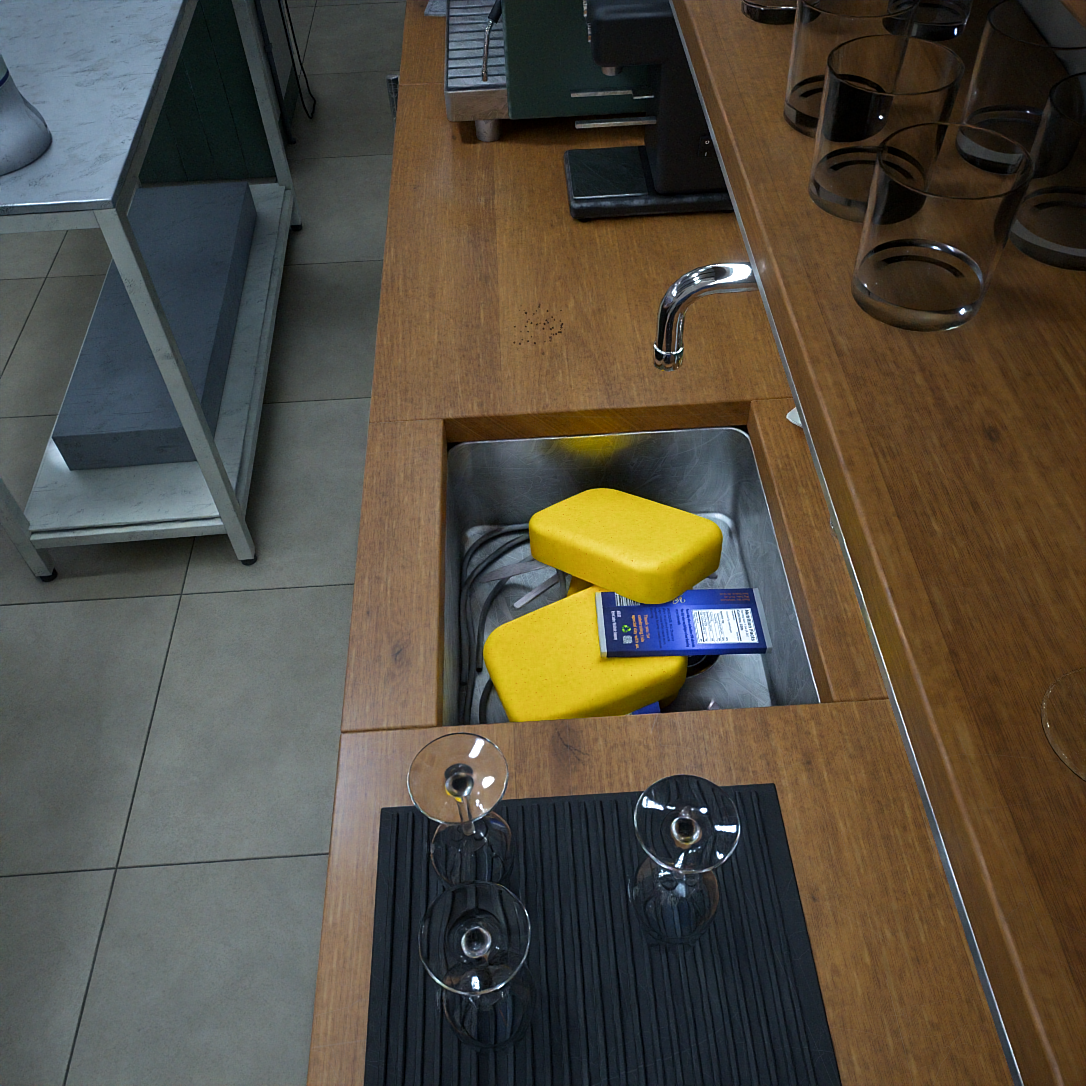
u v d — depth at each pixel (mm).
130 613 2128
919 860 782
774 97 792
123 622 2113
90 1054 1574
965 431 544
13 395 2598
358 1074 697
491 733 866
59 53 1876
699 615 1028
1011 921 376
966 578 479
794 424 1103
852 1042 701
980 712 433
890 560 488
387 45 3863
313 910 1706
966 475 523
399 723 875
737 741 854
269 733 1930
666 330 798
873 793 819
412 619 948
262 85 2723
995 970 382
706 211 1382
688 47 908
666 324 793
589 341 1208
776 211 688
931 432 544
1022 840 395
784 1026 700
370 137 3411
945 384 569
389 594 968
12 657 2065
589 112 1476
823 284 633
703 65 843
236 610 2125
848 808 812
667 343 807
